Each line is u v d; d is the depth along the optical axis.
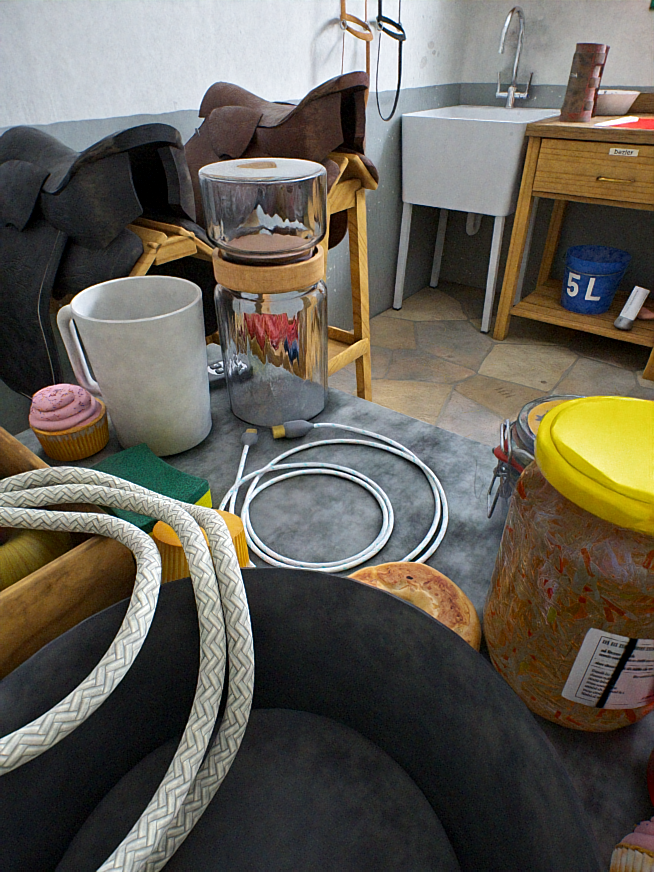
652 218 2.453
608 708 0.257
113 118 1.390
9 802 0.218
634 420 0.244
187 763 0.218
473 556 0.386
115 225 0.977
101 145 0.902
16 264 1.062
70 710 0.204
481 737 0.225
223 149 1.376
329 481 0.454
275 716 0.290
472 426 1.949
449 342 2.508
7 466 0.409
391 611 0.251
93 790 0.253
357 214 1.473
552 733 0.287
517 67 2.432
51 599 0.294
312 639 0.273
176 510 0.289
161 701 0.270
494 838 0.216
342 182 1.394
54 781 0.236
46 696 0.231
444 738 0.243
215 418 0.532
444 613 0.314
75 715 0.204
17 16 1.164
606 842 0.248
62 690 0.236
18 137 1.120
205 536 0.324
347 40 1.954
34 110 1.245
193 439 0.485
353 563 0.376
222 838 0.246
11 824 0.219
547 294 2.574
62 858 0.239
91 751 0.250
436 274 3.018
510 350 2.438
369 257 2.541
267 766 0.270
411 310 2.817
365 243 1.551
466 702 0.231
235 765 0.270
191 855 0.241
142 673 0.261
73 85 1.292
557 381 2.212
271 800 0.258
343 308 2.512
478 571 0.375
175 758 0.221
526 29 2.413
